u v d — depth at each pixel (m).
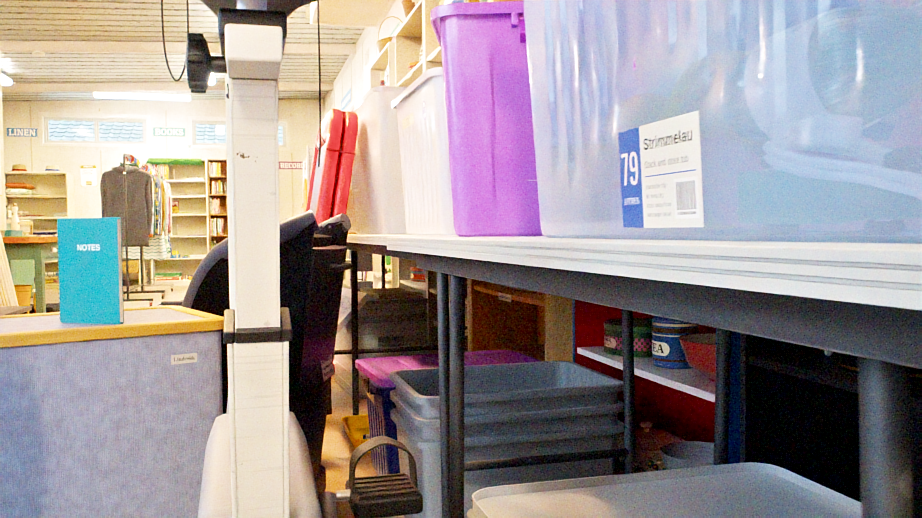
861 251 0.321
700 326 2.206
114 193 8.036
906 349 0.357
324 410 2.182
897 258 0.304
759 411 1.575
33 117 11.270
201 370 1.582
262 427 0.719
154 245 9.482
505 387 2.199
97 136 11.571
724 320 0.492
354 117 2.625
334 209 2.586
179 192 11.811
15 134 11.209
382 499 1.061
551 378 2.236
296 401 1.933
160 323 1.527
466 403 1.807
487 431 1.824
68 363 1.443
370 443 1.106
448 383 1.663
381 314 3.606
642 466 2.150
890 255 0.307
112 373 1.487
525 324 3.431
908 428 0.417
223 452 0.940
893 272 0.306
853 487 1.641
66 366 1.441
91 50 8.040
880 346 0.372
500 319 3.401
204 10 7.142
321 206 2.570
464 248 0.903
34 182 11.294
